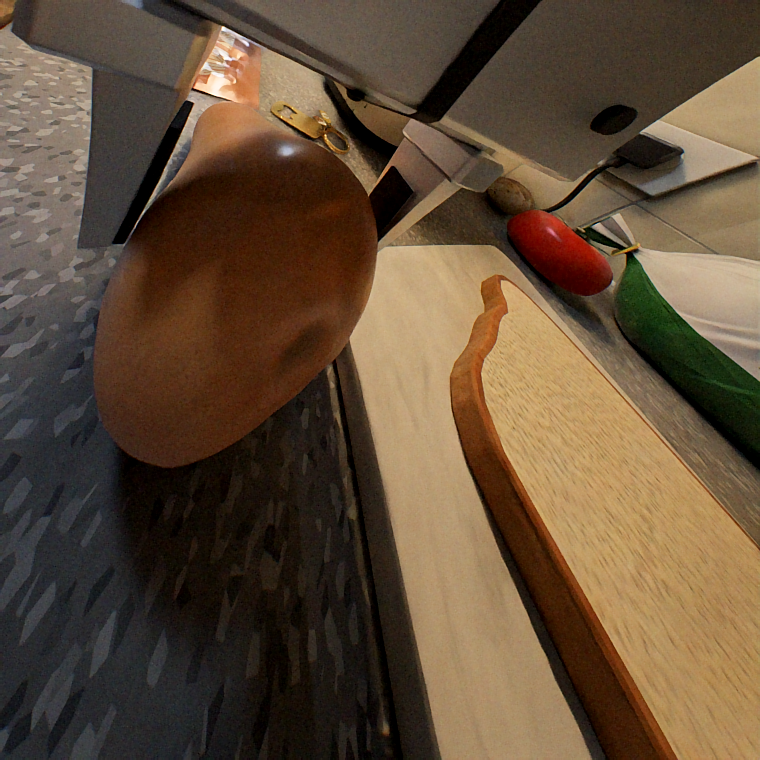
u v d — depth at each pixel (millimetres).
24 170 89
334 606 70
